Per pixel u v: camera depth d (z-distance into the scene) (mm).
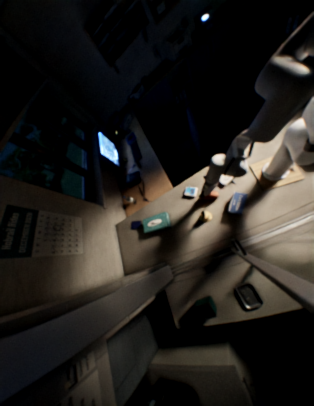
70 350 217
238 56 1756
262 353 968
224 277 609
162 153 2378
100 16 1176
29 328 191
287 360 861
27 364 163
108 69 1767
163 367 676
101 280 785
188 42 1509
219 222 694
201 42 1504
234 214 646
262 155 656
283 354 889
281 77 214
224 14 1376
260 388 799
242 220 634
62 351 207
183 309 671
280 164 494
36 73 1204
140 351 741
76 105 1770
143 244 947
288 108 231
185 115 2312
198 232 745
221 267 629
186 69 1826
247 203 641
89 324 269
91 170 1498
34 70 1197
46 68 1524
